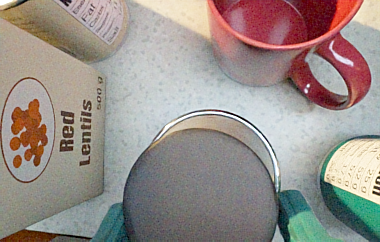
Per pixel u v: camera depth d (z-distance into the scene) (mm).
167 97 240
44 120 160
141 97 243
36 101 153
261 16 230
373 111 219
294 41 226
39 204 156
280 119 227
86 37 203
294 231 96
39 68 156
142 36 246
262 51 140
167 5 245
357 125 219
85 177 208
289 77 228
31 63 150
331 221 217
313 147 222
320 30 192
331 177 193
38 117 154
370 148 165
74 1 169
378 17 223
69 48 210
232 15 233
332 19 170
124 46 248
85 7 180
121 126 243
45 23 169
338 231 216
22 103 142
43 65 160
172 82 240
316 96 205
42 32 178
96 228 240
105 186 241
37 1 150
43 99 159
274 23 229
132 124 242
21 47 143
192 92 237
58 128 173
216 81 235
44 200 160
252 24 231
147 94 242
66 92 183
